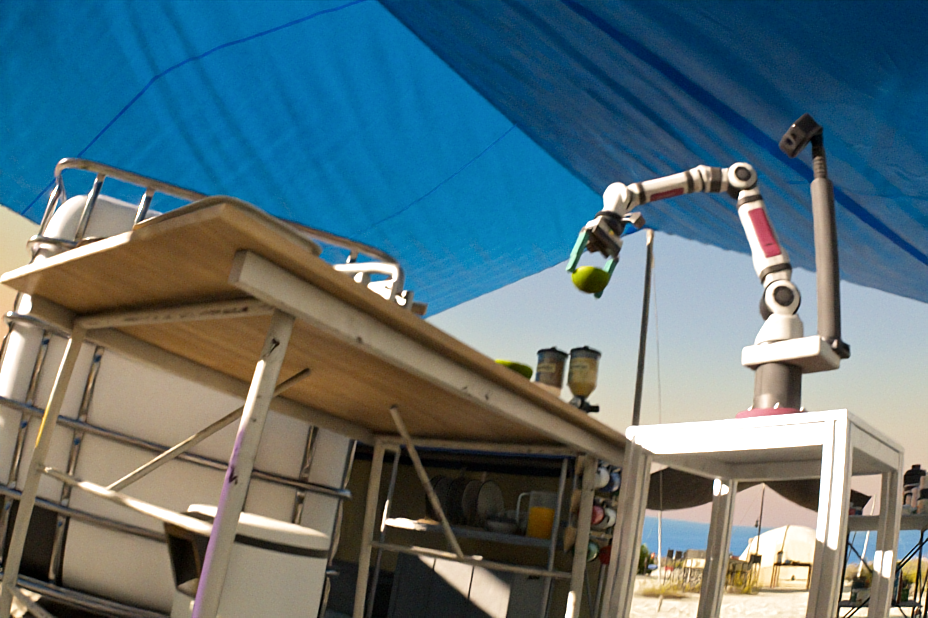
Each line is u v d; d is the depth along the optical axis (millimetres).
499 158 4103
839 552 906
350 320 784
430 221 4410
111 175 1605
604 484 2652
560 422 1191
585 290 1384
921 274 3071
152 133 3473
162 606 1471
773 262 1351
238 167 3742
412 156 3892
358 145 3732
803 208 2977
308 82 3342
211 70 3169
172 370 1252
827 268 1295
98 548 1413
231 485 670
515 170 4218
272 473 1616
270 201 4038
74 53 2992
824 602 880
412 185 4069
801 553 18235
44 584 1324
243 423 697
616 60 2521
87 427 1443
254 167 3767
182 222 648
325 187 3975
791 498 14546
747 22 1913
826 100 2078
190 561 1016
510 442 1495
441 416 1368
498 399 1030
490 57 3091
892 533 1113
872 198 2511
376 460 1681
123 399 1529
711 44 2120
